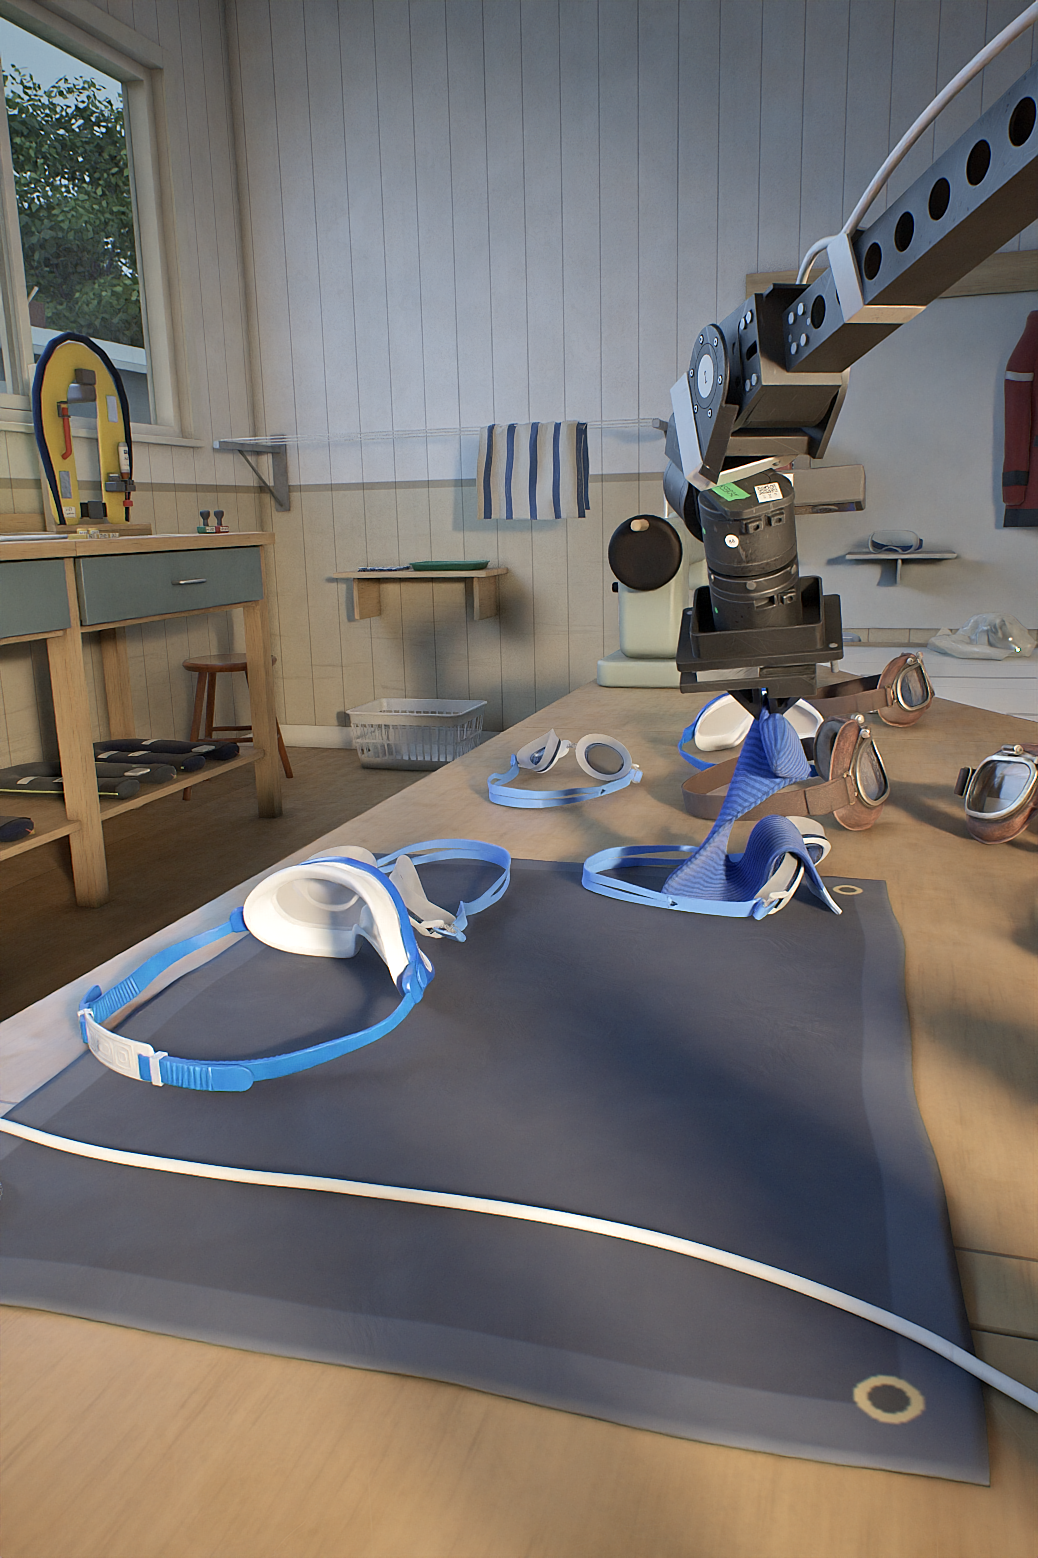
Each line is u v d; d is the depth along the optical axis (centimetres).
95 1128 57.0
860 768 104.8
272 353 445.6
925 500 387.1
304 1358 41.0
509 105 400.0
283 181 429.6
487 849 97.5
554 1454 36.6
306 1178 51.0
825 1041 64.3
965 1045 63.6
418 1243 47.3
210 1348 41.7
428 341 426.5
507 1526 34.1
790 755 77.9
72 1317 43.5
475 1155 53.7
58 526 300.3
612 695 188.9
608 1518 34.3
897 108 365.5
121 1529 34.3
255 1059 63.8
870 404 385.7
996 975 73.0
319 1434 37.7
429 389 430.3
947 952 76.9
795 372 62.2
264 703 355.8
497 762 139.8
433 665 453.9
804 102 372.9
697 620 77.7
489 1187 51.1
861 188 373.4
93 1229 48.7
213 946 81.3
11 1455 37.1
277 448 449.5
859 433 388.7
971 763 132.9
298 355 442.7
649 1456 36.5
